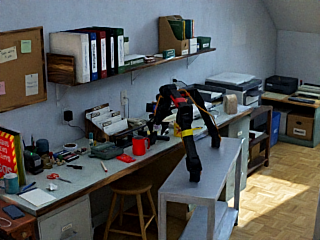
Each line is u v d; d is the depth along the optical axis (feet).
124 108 12.372
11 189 8.337
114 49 10.424
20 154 8.548
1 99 9.272
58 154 10.077
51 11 9.953
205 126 12.003
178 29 12.604
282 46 19.212
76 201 8.599
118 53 10.411
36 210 7.805
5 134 8.477
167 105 10.166
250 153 15.464
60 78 9.920
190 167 9.244
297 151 17.136
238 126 13.228
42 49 9.868
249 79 14.772
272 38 18.932
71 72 9.673
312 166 15.777
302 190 14.051
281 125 18.237
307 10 17.047
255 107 14.997
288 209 12.939
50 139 10.552
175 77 13.954
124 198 13.021
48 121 10.420
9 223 7.494
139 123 11.601
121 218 12.153
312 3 16.522
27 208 7.929
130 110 12.607
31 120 10.033
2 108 9.327
